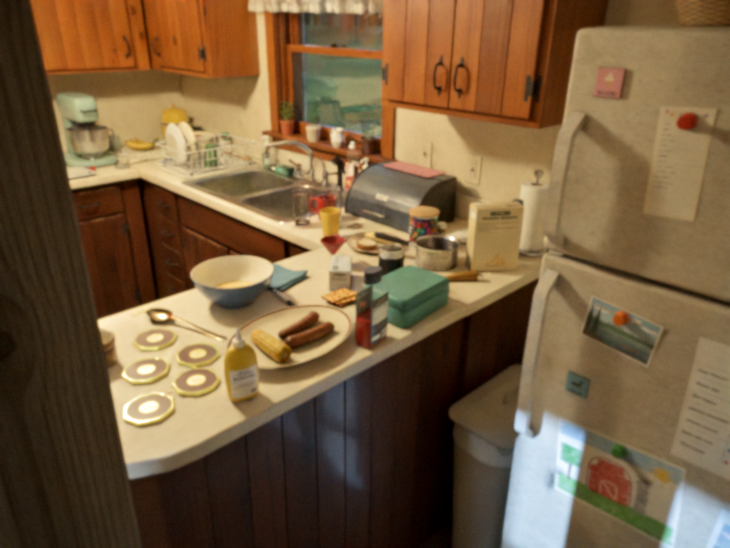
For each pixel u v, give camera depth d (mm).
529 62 1670
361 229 2264
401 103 2079
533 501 1552
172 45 3065
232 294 1563
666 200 1098
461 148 2320
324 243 1875
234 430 1188
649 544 1336
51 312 613
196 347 1441
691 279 1106
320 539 1584
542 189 1950
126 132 3602
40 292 599
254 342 1441
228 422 1192
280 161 3185
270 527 1420
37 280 593
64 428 662
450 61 1860
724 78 982
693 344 1138
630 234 1164
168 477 1152
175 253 3091
